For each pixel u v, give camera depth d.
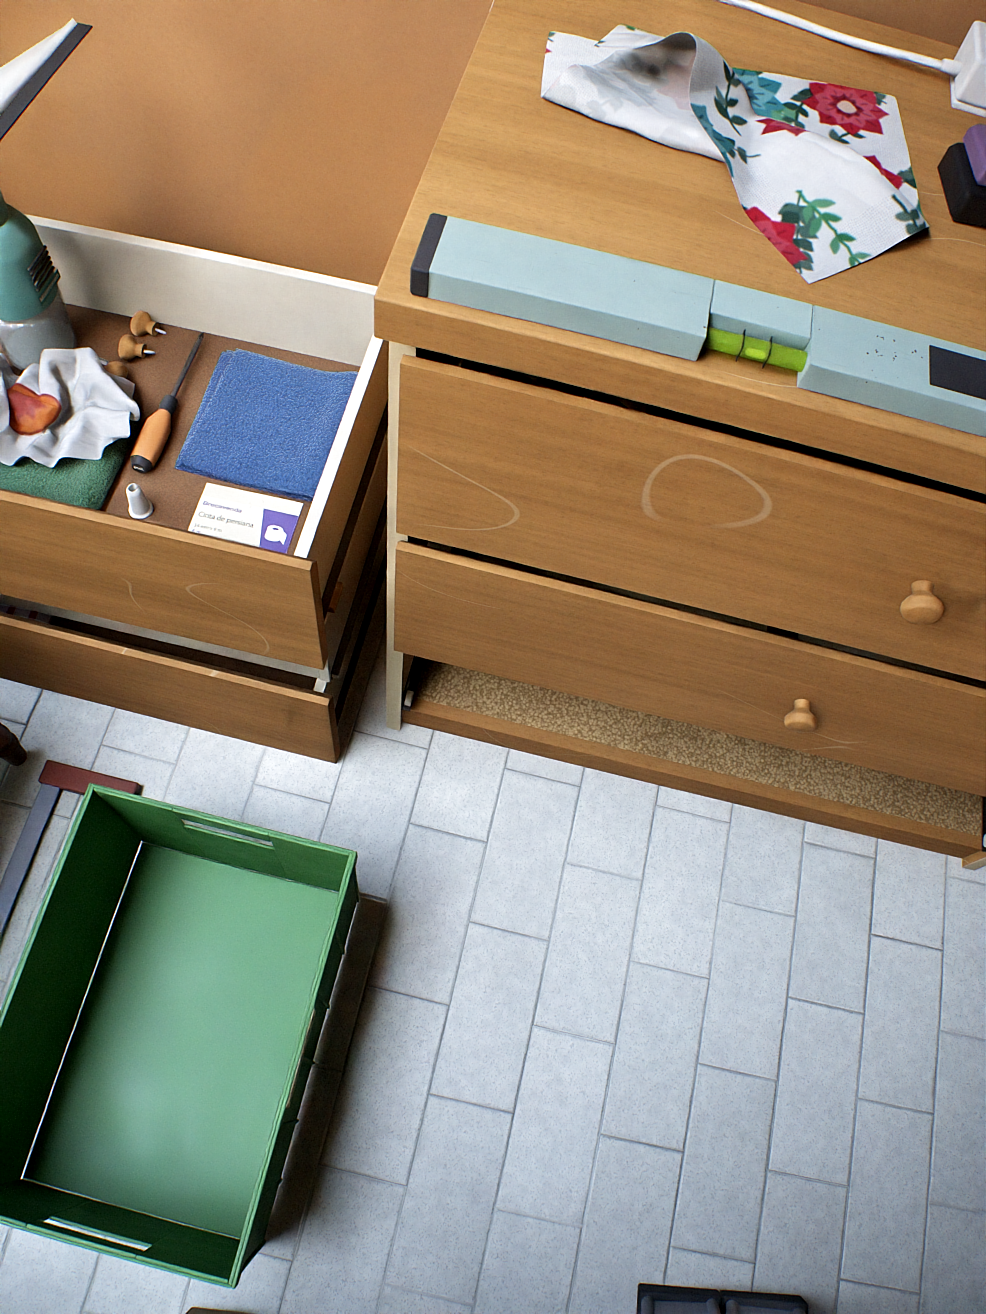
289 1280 0.983
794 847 1.237
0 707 1.204
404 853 1.183
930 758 0.931
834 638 0.774
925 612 0.665
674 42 0.645
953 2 0.721
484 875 1.182
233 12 0.865
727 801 1.250
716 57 0.613
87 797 0.952
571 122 0.629
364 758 1.227
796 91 0.670
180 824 1.005
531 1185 1.046
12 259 0.910
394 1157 1.044
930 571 0.665
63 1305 0.949
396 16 0.839
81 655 1.073
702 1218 1.048
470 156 0.605
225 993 1.086
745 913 1.195
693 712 0.958
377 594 1.290
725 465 0.615
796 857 1.231
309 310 1.034
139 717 1.219
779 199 0.610
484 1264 1.008
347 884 0.945
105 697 1.191
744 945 1.179
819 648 0.805
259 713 1.112
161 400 1.053
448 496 0.717
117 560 0.841
